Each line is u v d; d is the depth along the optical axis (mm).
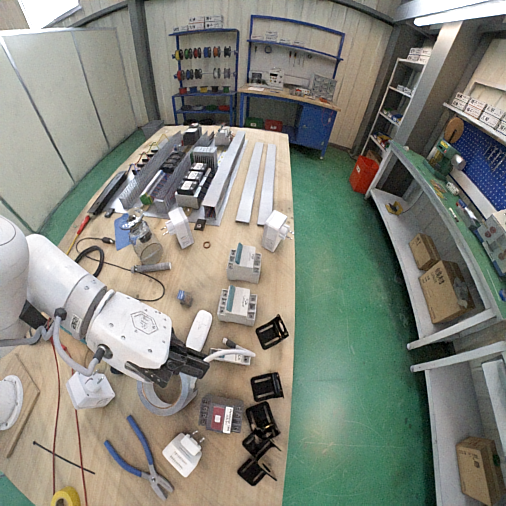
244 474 200
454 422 540
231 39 1859
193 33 1684
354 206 2004
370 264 1526
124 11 1295
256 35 1676
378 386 919
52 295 116
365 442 703
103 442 184
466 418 530
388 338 1124
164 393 276
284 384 313
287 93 2024
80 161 1849
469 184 930
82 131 1721
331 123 2148
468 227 760
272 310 405
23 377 182
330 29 1534
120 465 164
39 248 118
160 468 186
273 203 614
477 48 549
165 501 149
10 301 65
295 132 2587
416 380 907
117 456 173
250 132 977
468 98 730
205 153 584
